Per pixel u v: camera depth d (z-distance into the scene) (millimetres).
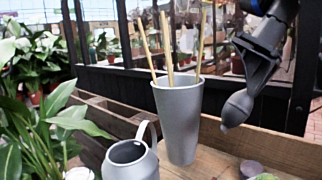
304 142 407
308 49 500
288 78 801
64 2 1618
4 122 629
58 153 1085
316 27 467
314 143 392
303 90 541
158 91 458
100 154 1295
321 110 2388
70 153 1149
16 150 646
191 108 461
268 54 324
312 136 1824
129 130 889
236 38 348
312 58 499
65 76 3376
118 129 968
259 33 331
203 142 636
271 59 319
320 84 745
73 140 1172
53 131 1150
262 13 342
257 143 497
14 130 937
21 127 710
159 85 550
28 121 891
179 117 464
